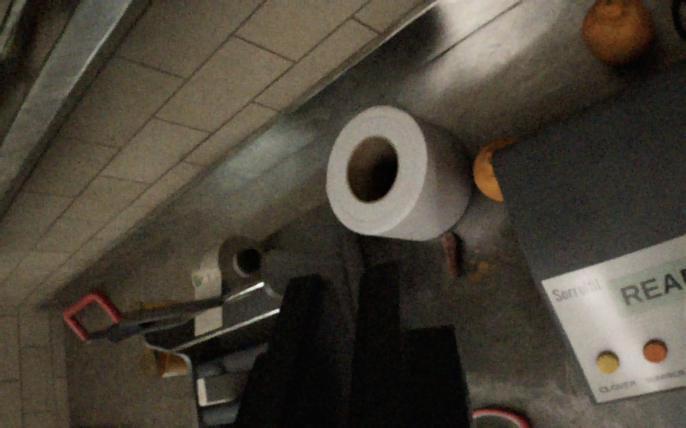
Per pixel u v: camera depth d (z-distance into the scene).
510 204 0.400
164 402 1.054
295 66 0.646
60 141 0.697
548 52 0.552
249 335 0.787
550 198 0.379
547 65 0.552
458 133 0.623
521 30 0.578
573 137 0.367
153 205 0.972
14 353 1.412
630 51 0.451
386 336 0.068
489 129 0.594
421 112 0.666
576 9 0.533
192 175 0.883
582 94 0.522
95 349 1.343
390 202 0.551
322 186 0.785
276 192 0.864
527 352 0.535
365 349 0.067
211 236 0.992
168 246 1.110
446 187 0.558
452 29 0.609
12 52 0.311
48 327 1.516
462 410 0.064
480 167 0.524
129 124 0.696
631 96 0.341
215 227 0.986
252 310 0.788
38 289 1.347
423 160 0.528
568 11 0.539
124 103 0.648
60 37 0.228
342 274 0.655
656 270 0.334
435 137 0.555
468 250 0.597
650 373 0.355
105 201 0.913
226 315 0.836
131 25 0.521
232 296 0.633
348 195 0.597
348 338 0.093
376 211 0.564
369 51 0.621
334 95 0.697
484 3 0.573
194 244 1.034
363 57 0.629
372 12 0.578
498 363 0.556
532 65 0.565
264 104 0.715
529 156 0.390
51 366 1.479
